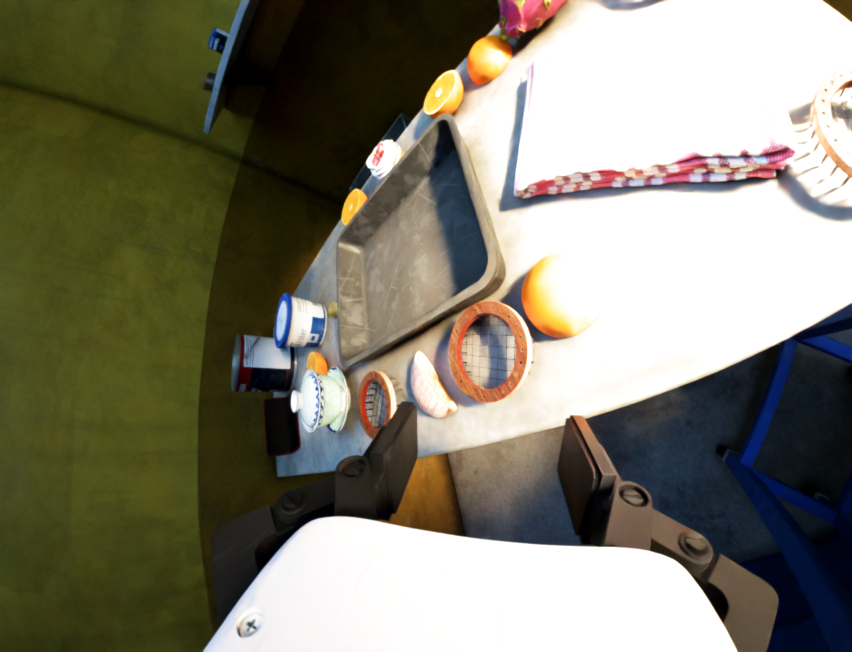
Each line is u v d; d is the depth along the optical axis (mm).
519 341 218
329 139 1180
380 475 88
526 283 223
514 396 244
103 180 598
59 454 345
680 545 53
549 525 947
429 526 1098
